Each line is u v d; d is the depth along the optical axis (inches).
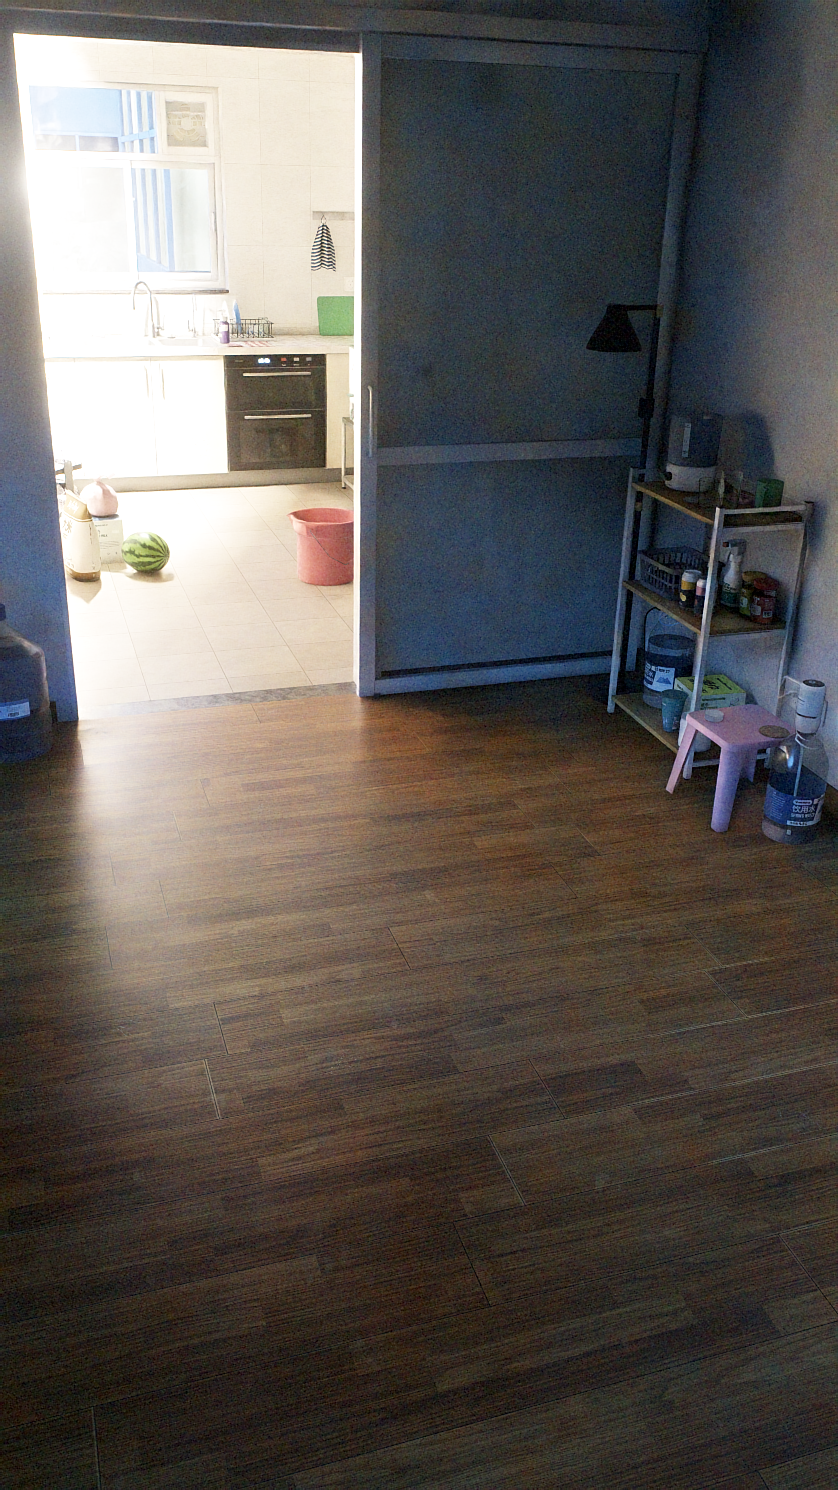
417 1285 84.17
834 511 143.60
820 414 144.20
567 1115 99.92
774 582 151.13
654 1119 99.75
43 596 161.29
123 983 114.67
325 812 146.60
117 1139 96.15
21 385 150.33
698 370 168.54
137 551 228.14
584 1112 100.30
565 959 120.04
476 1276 84.98
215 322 301.30
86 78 272.67
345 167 296.31
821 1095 102.91
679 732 159.14
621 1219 90.01
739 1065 106.17
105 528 234.56
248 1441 73.48
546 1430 74.61
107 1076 102.82
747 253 154.76
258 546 251.25
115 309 293.24
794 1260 86.96
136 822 143.16
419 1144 96.49
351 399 287.50
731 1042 109.01
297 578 231.88
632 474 161.96
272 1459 72.48
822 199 139.81
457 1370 78.22
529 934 123.88
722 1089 103.29
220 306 300.19
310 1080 103.00
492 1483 71.49
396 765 158.87
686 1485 71.67
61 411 277.21
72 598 217.62
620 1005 113.52
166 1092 101.21
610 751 164.48
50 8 133.64
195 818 144.41
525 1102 101.21
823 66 137.26
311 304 306.54
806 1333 81.42
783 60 143.90
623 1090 102.86
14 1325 80.44
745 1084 103.94
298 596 221.93
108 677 184.03
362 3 145.14
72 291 287.77
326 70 286.68
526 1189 92.45
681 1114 100.37
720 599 161.32
